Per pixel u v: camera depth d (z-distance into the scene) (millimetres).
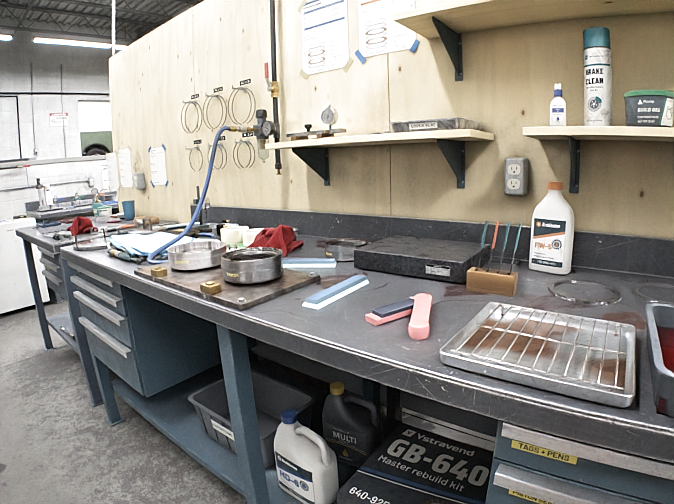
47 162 3713
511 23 962
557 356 540
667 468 368
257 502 987
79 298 1489
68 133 6287
